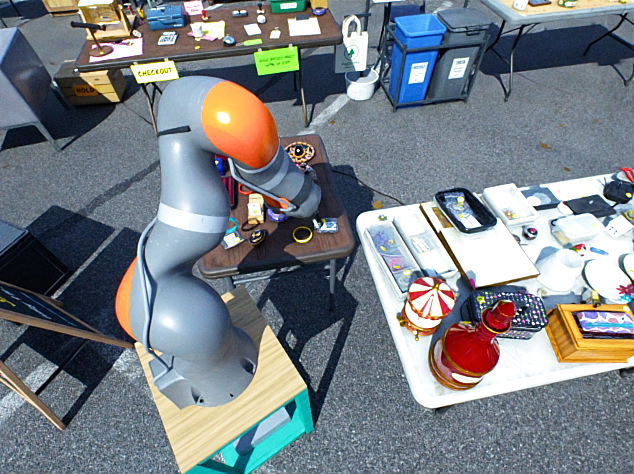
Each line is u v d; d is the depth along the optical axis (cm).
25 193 262.8
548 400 166.5
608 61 360.7
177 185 64.2
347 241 135.2
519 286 121.3
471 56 288.2
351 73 325.6
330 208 146.0
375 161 274.7
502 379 102.7
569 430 158.6
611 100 317.6
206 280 212.1
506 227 131.1
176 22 258.5
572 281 117.0
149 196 257.4
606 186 148.2
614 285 119.8
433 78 311.6
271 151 69.4
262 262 130.3
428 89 324.8
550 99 321.1
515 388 101.7
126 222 242.4
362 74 319.9
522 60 366.5
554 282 118.5
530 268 119.9
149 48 241.4
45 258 198.7
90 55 236.5
